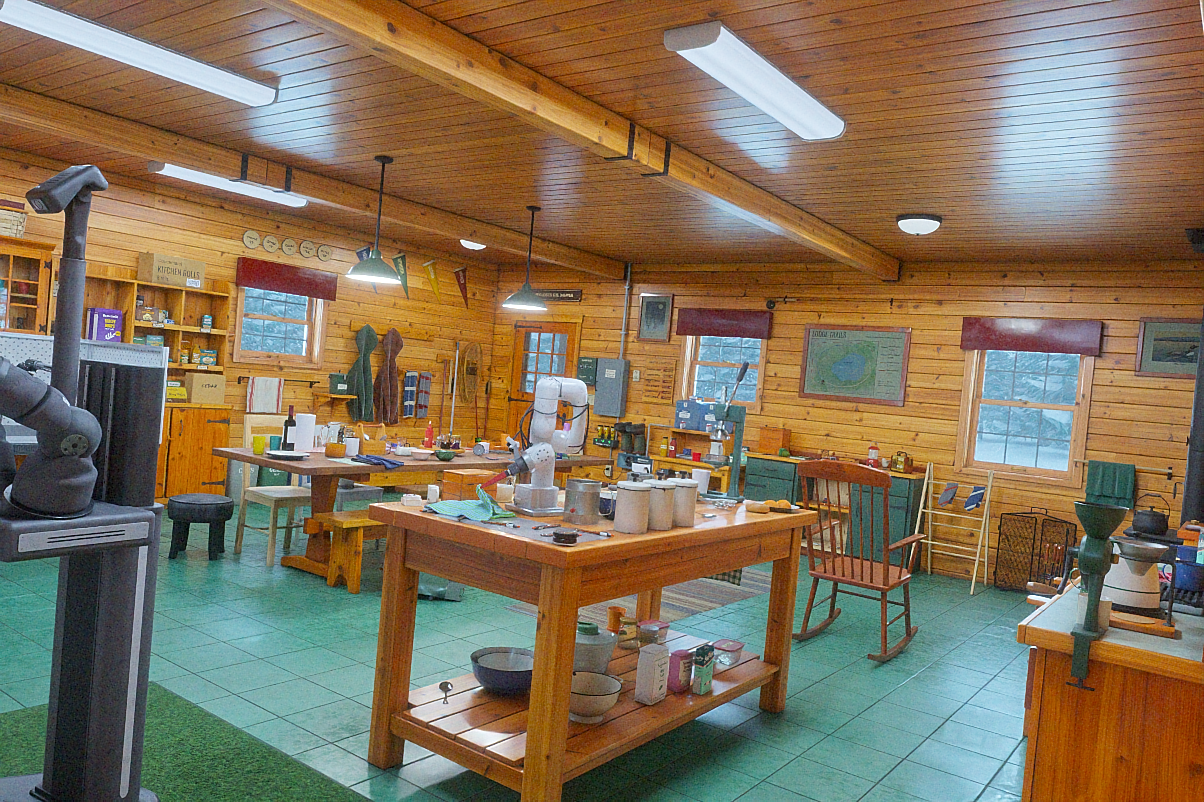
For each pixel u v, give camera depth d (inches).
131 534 76.38
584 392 122.00
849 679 177.32
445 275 401.88
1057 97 142.70
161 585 199.59
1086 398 277.79
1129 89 136.59
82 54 166.57
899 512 294.46
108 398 81.30
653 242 321.25
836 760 136.30
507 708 122.56
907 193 214.59
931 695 172.00
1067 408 285.08
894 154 182.90
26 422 68.22
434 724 114.75
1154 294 268.68
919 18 118.73
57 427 69.52
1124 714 81.19
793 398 336.82
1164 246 247.84
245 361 325.65
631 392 381.03
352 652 165.87
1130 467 266.88
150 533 77.98
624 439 374.08
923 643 210.48
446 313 404.42
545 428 118.14
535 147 203.65
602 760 113.68
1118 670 81.59
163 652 156.53
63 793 82.87
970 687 179.38
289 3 115.33
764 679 151.38
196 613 181.12
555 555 100.15
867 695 168.46
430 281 394.71
